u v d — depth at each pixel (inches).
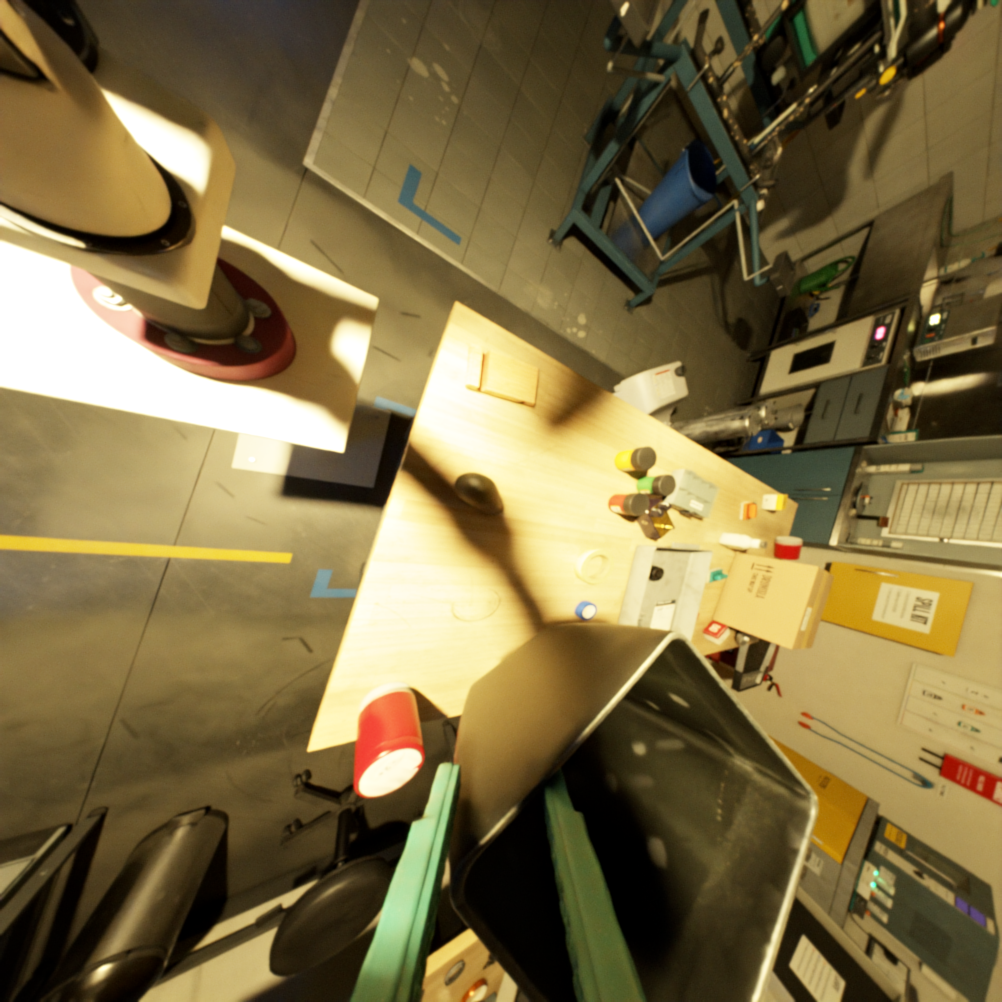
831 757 73.18
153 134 7.18
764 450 86.26
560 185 52.91
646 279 59.17
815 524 71.49
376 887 33.84
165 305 9.43
